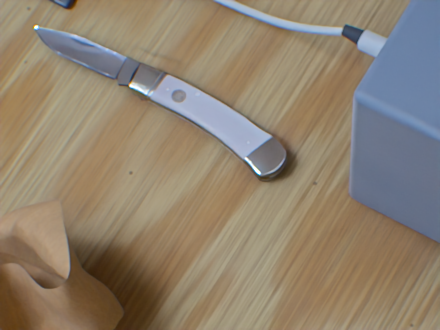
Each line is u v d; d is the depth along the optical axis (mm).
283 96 577
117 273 553
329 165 564
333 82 578
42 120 581
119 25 595
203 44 589
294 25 568
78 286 492
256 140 560
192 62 586
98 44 593
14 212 528
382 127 465
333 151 566
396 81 455
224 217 559
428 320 537
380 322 538
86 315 503
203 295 547
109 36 594
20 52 594
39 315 521
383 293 542
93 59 584
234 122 564
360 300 542
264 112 575
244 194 562
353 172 525
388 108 452
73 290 490
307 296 544
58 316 521
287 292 545
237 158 568
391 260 547
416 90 453
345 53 583
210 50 588
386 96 453
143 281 551
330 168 564
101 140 575
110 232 559
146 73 575
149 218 561
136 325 544
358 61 581
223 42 589
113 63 582
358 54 582
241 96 579
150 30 594
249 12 581
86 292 498
